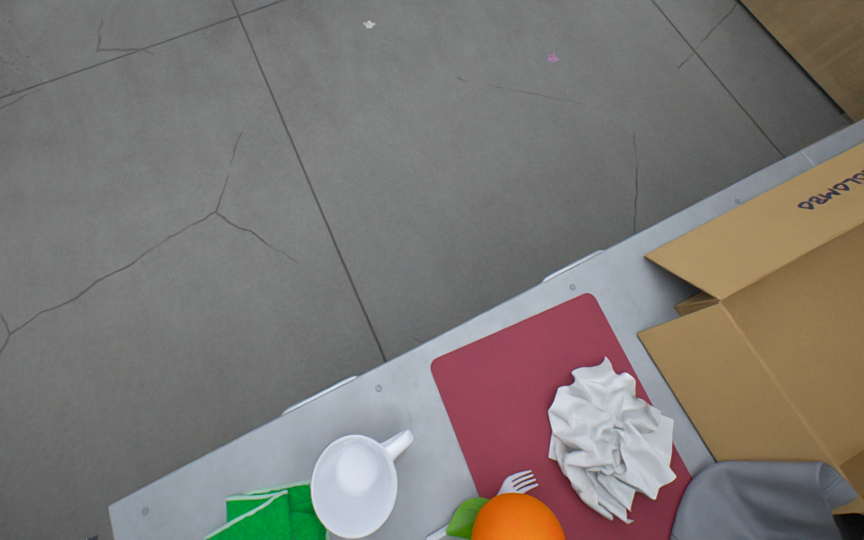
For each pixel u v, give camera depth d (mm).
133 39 1858
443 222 1609
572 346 661
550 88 1822
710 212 746
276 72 1817
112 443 1338
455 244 1581
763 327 678
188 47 1851
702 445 623
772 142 1758
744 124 1784
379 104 1775
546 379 644
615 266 709
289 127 1730
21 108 1731
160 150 1682
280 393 1397
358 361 1436
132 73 1799
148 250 1546
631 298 692
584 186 1672
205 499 586
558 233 1605
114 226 1573
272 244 1565
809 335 676
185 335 1450
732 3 2006
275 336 1457
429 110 1771
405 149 1708
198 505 583
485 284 1534
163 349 1434
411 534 578
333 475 583
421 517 584
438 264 1555
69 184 1625
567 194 1659
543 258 1571
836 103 1830
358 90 1796
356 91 1794
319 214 1608
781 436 565
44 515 1272
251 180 1648
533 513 508
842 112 1815
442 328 1479
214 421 1364
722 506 575
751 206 732
